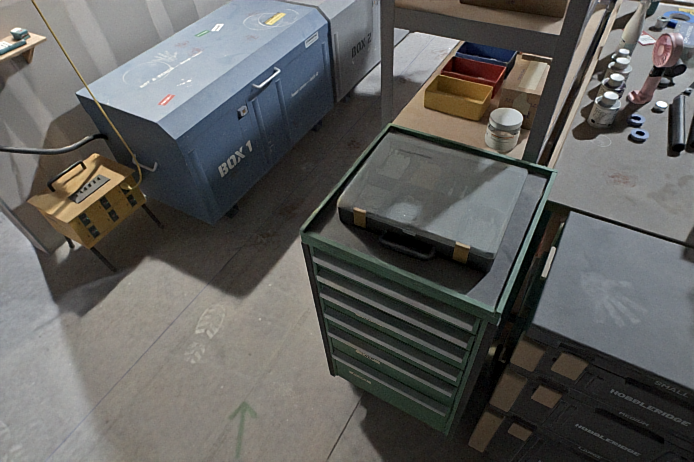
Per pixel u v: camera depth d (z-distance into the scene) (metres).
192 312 2.044
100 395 1.806
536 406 1.139
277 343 1.915
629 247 1.029
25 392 1.832
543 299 0.951
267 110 2.345
